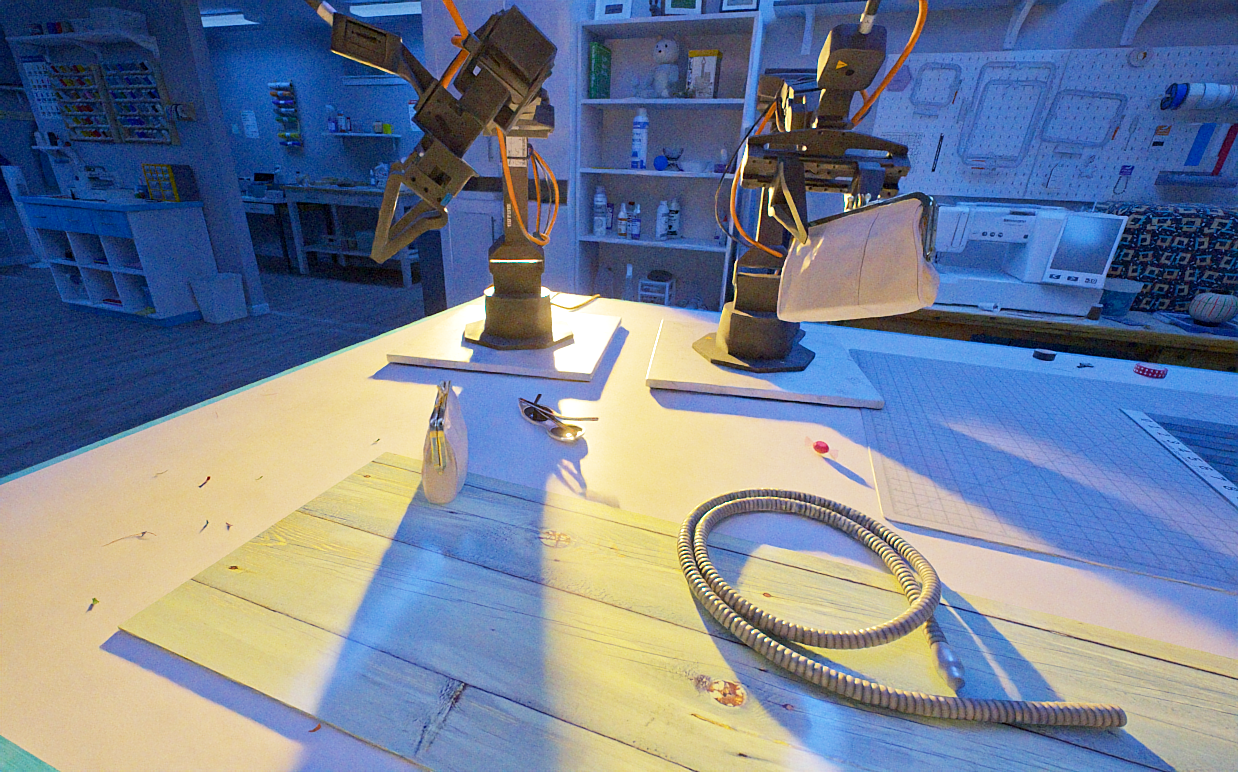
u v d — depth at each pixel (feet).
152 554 1.558
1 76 18.152
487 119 1.479
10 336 12.108
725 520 1.794
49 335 12.256
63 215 12.636
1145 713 1.182
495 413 2.492
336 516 1.732
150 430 2.238
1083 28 6.877
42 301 14.864
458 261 9.912
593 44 8.195
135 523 1.683
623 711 1.148
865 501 1.924
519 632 1.330
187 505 1.776
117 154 13.773
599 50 8.293
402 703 1.148
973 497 1.952
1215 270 6.432
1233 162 6.803
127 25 11.567
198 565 1.522
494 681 1.204
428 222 1.451
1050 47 7.047
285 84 18.991
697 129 8.817
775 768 1.049
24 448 7.699
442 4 8.307
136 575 1.479
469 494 1.869
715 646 1.311
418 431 2.305
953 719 1.155
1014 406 2.737
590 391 2.766
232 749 1.059
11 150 18.674
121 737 1.073
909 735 1.119
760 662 1.272
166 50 12.028
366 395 2.631
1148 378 3.219
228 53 19.613
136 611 1.365
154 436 2.192
